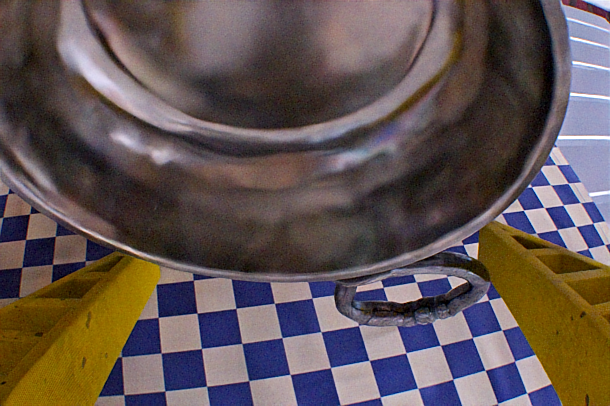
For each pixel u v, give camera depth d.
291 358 0.207
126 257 0.093
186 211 0.095
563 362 0.061
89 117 0.084
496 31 0.066
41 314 0.071
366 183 0.095
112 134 0.088
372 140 0.095
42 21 0.066
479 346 0.217
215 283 0.227
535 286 0.072
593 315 0.055
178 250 0.090
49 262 0.224
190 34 0.078
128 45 0.079
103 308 0.076
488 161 0.075
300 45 0.080
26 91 0.070
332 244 0.094
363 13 0.074
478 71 0.074
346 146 0.097
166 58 0.082
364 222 0.093
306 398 0.195
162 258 0.087
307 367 0.204
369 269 0.087
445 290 0.236
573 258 0.076
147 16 0.074
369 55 0.081
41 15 0.065
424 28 0.076
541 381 0.206
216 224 0.096
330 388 0.199
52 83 0.075
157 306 0.216
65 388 0.060
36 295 0.075
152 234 0.090
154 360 0.199
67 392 0.060
